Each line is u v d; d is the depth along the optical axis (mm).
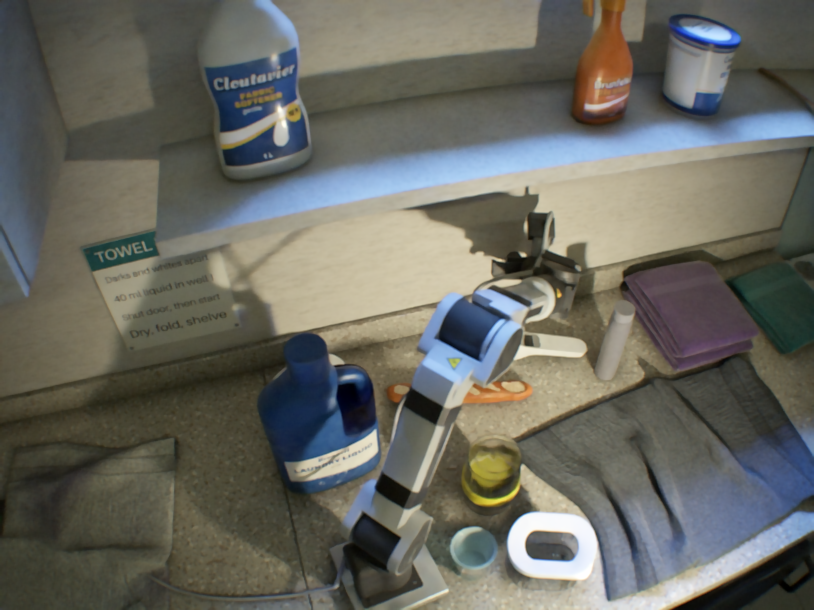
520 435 1049
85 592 853
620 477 975
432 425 701
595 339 1187
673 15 805
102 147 799
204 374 1138
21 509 949
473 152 772
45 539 902
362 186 729
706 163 1119
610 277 1250
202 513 964
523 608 841
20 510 948
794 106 884
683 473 969
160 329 1050
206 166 777
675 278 1185
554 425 1051
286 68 664
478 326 706
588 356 1159
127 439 1063
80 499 970
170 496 978
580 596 846
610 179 1087
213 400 1121
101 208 864
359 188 726
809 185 1239
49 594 845
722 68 773
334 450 919
